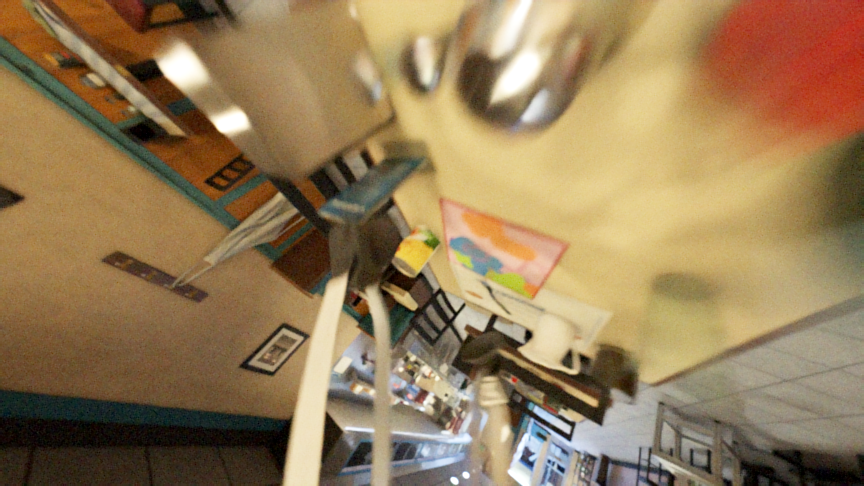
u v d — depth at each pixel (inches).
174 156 63.31
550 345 18.42
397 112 12.67
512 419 125.72
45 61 46.64
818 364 41.97
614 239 11.26
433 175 15.00
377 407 3.59
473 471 4.62
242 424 97.29
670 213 9.02
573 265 14.21
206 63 6.84
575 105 8.07
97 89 49.42
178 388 77.79
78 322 58.41
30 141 47.78
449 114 11.02
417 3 8.34
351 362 140.09
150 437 75.04
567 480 384.46
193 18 55.80
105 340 62.63
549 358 17.90
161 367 73.02
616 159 8.63
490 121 4.72
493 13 3.62
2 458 52.79
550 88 3.94
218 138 69.12
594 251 12.49
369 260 4.40
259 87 7.92
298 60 8.58
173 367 75.32
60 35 38.97
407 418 208.78
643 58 6.42
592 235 11.78
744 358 50.18
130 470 66.36
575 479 383.00
